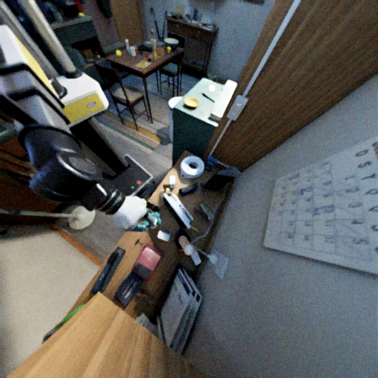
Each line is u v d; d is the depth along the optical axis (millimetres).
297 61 235
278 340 142
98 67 1134
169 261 490
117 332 101
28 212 741
